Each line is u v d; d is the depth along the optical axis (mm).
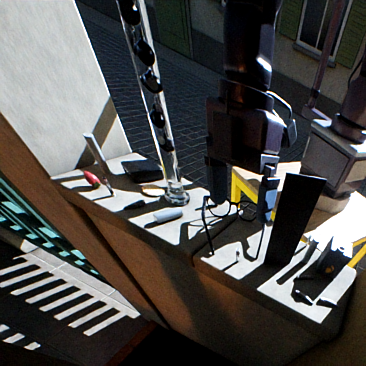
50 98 318
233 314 536
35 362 231
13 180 437
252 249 401
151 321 1083
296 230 326
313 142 542
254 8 147
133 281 681
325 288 398
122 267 610
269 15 154
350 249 372
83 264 962
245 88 174
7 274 1112
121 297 1215
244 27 152
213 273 365
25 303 1060
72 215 447
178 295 612
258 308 442
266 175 225
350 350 284
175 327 1046
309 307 360
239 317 534
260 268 379
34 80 296
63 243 820
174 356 1055
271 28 162
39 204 481
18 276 1121
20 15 261
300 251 439
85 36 319
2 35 257
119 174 413
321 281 406
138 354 1015
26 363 220
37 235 955
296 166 758
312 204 286
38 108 312
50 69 304
